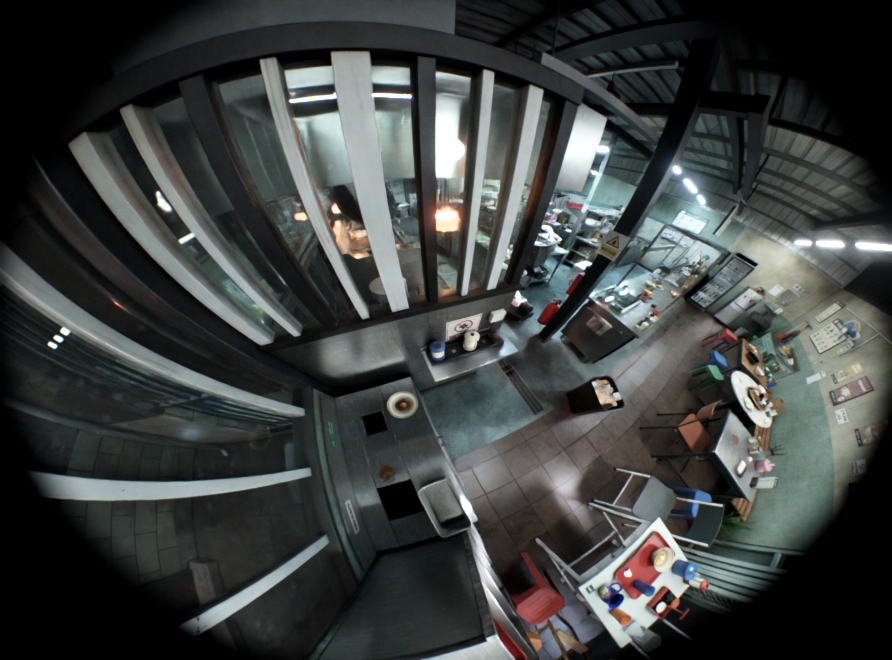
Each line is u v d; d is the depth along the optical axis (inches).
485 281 31.71
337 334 25.70
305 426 24.90
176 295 10.28
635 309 63.42
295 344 23.62
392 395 38.50
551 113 12.08
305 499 16.03
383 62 5.93
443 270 142.54
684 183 96.77
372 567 11.23
